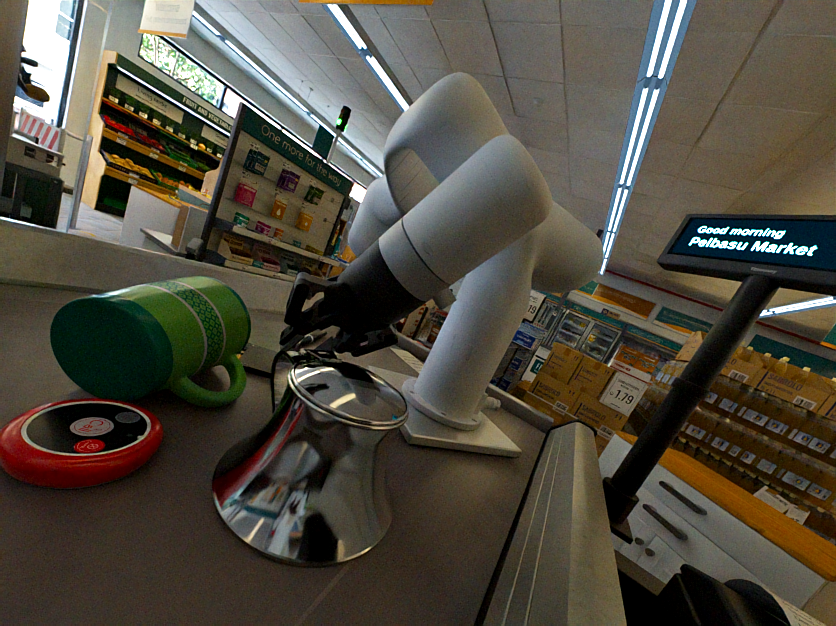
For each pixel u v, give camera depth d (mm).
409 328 3012
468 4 2557
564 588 196
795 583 994
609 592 202
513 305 397
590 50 2478
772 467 2444
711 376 428
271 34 4306
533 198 226
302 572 179
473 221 239
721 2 1829
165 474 200
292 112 7101
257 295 582
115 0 4516
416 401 425
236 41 4348
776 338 6758
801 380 2539
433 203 251
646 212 4526
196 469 213
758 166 2858
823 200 2908
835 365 6365
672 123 2812
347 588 181
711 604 252
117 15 4590
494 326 401
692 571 292
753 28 1882
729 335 418
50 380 231
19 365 231
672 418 445
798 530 1285
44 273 348
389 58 3685
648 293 7772
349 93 4987
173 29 3332
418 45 3264
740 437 2580
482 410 588
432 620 185
